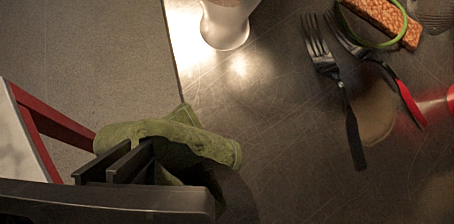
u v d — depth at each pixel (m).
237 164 0.223
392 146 0.320
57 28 1.297
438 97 0.342
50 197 0.089
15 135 0.307
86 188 0.101
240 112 0.317
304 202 0.297
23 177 0.296
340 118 0.324
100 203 0.089
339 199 0.300
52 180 0.317
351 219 0.295
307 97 0.327
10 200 0.085
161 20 1.340
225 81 0.325
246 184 0.298
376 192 0.304
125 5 1.350
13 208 0.086
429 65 0.354
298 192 0.299
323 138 0.316
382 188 0.306
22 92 0.371
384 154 0.317
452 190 0.311
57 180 0.331
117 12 1.338
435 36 0.368
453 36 0.373
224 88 0.323
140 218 0.087
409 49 0.353
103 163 0.138
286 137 0.314
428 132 0.328
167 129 0.195
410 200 0.304
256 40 0.341
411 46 0.346
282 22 0.350
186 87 0.320
